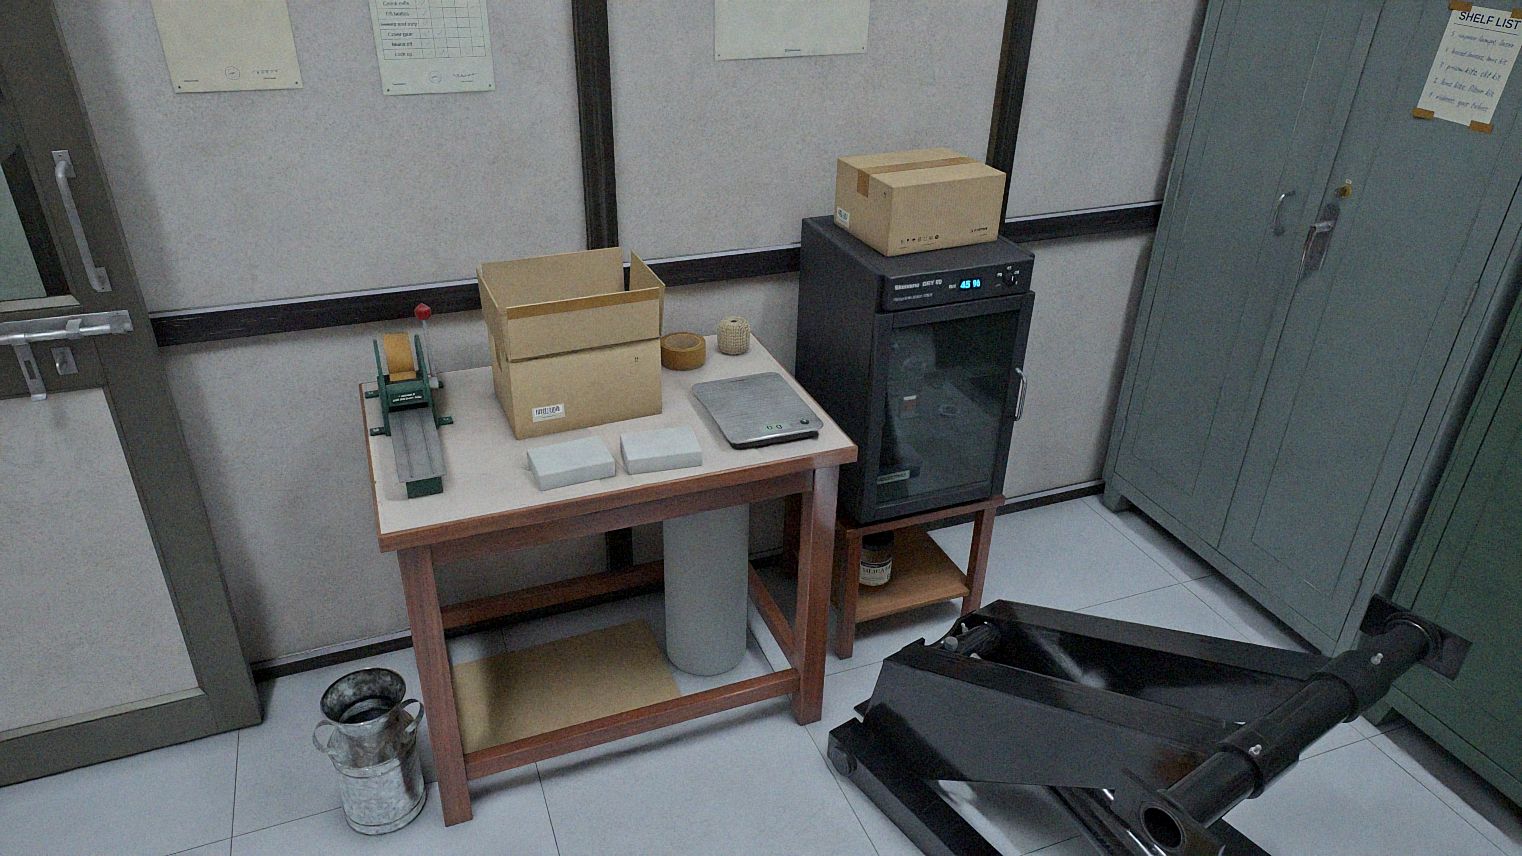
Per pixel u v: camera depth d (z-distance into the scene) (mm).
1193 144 2636
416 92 2021
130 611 2136
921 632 2680
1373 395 2277
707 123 2267
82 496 1994
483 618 2532
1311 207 2341
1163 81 2661
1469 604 2156
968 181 2165
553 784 2227
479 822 2139
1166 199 2752
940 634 2675
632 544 2727
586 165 2186
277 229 2048
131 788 2204
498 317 1890
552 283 2134
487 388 2203
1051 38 2483
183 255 2009
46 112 1678
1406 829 2186
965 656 2073
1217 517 2759
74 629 2111
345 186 2056
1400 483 2251
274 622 2448
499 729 2341
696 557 2345
